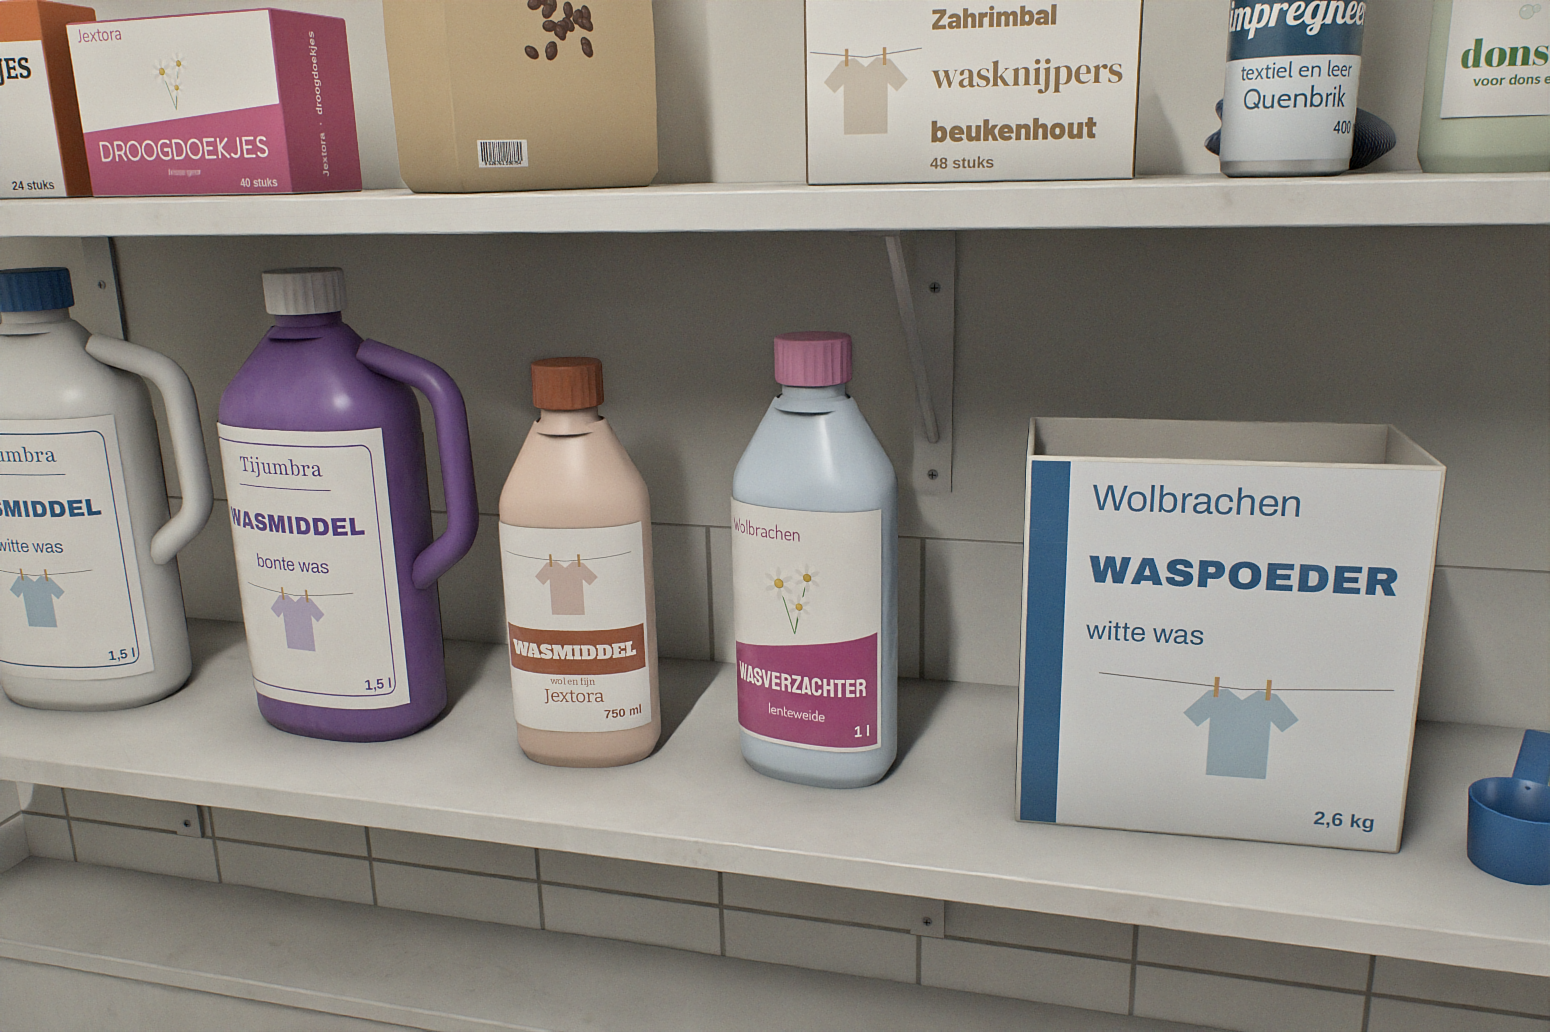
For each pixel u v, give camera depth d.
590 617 0.719
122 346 0.802
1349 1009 0.850
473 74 0.626
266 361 0.748
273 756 0.772
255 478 0.753
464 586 0.945
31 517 0.804
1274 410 0.764
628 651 0.729
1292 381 0.757
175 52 0.724
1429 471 0.586
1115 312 0.773
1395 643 0.610
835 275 0.812
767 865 0.659
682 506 0.882
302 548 0.754
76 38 0.745
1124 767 0.655
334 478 0.738
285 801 0.733
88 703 0.837
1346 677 0.619
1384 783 0.629
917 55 0.613
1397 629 0.608
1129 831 0.664
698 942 0.974
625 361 0.865
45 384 0.787
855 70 0.620
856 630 0.686
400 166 0.674
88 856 1.120
